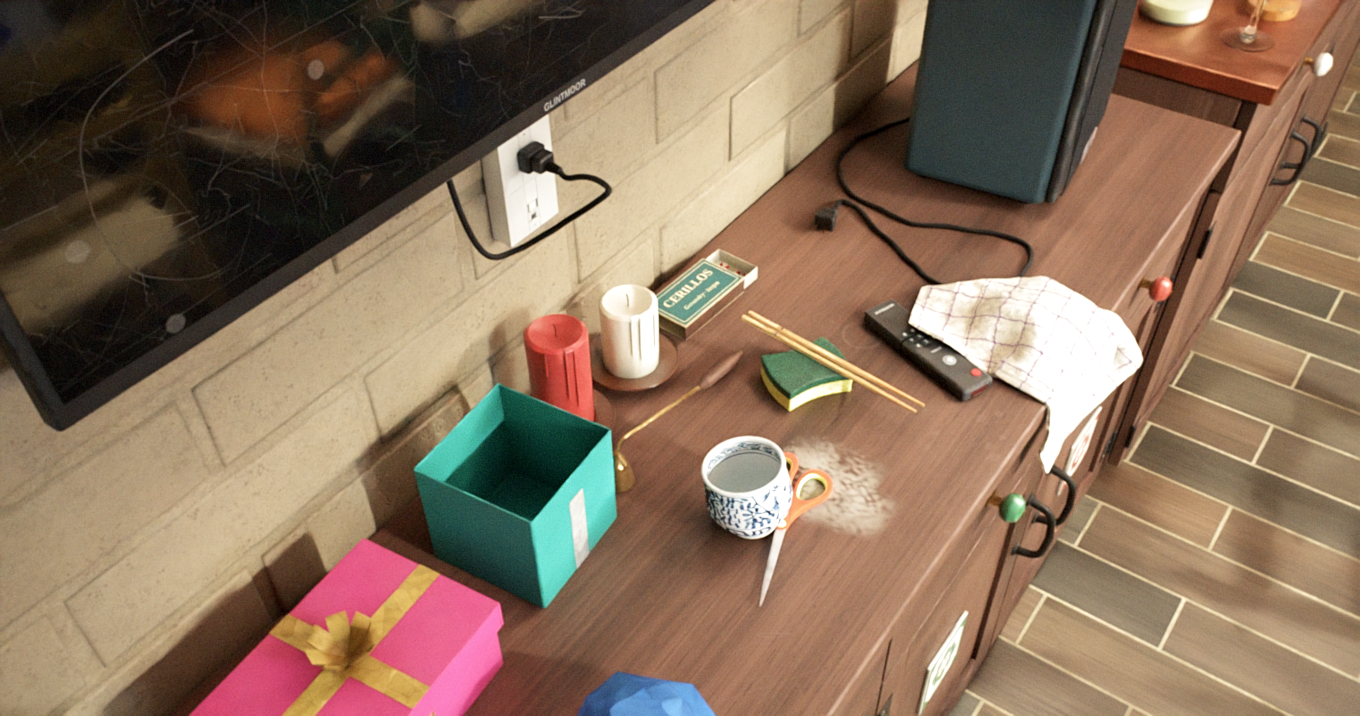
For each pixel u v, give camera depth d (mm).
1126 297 1475
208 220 767
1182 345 2342
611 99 1229
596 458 1101
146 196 723
